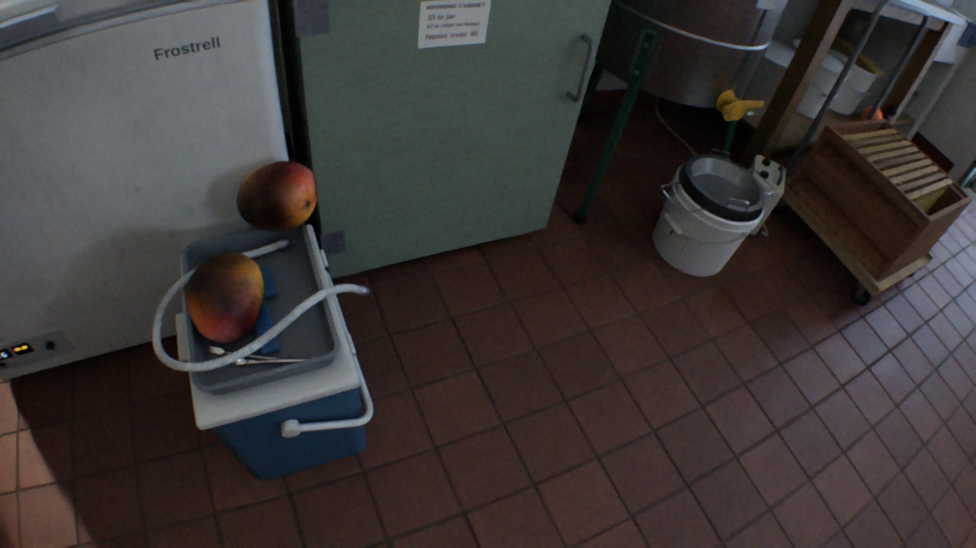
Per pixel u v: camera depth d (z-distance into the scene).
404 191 1.120
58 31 0.527
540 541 0.954
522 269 1.415
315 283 0.841
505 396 1.159
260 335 0.780
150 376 1.035
